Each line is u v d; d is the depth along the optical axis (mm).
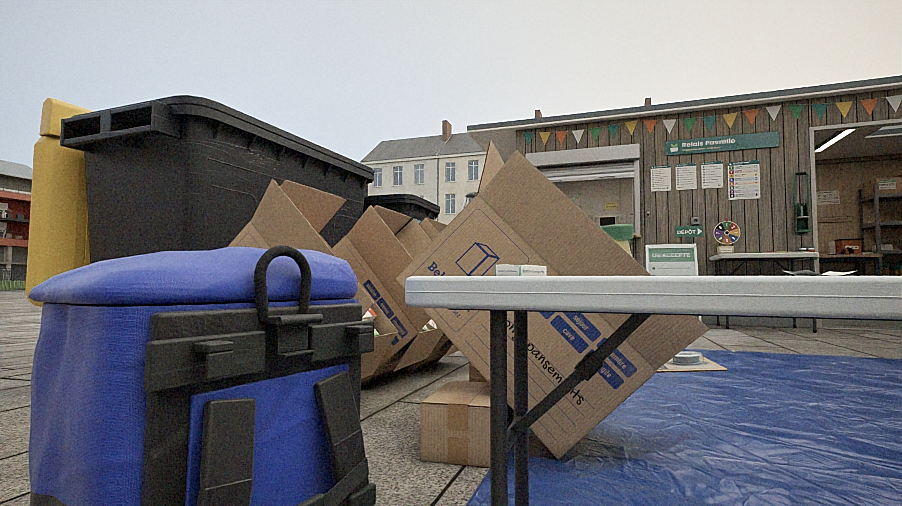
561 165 5747
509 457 1144
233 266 497
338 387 561
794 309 516
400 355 1930
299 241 1380
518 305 612
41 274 1985
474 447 1090
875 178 6881
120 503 393
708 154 5278
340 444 544
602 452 1184
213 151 1825
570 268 1140
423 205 3097
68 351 431
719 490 976
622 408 1607
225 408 439
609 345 703
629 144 5550
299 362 511
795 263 4958
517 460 818
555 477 1026
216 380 436
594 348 1124
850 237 7227
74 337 426
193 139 1773
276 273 527
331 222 2508
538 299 604
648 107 5400
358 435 570
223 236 1883
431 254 1238
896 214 7071
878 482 1031
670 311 556
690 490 972
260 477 482
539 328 1157
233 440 439
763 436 1327
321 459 552
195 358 419
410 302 670
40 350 457
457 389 1268
